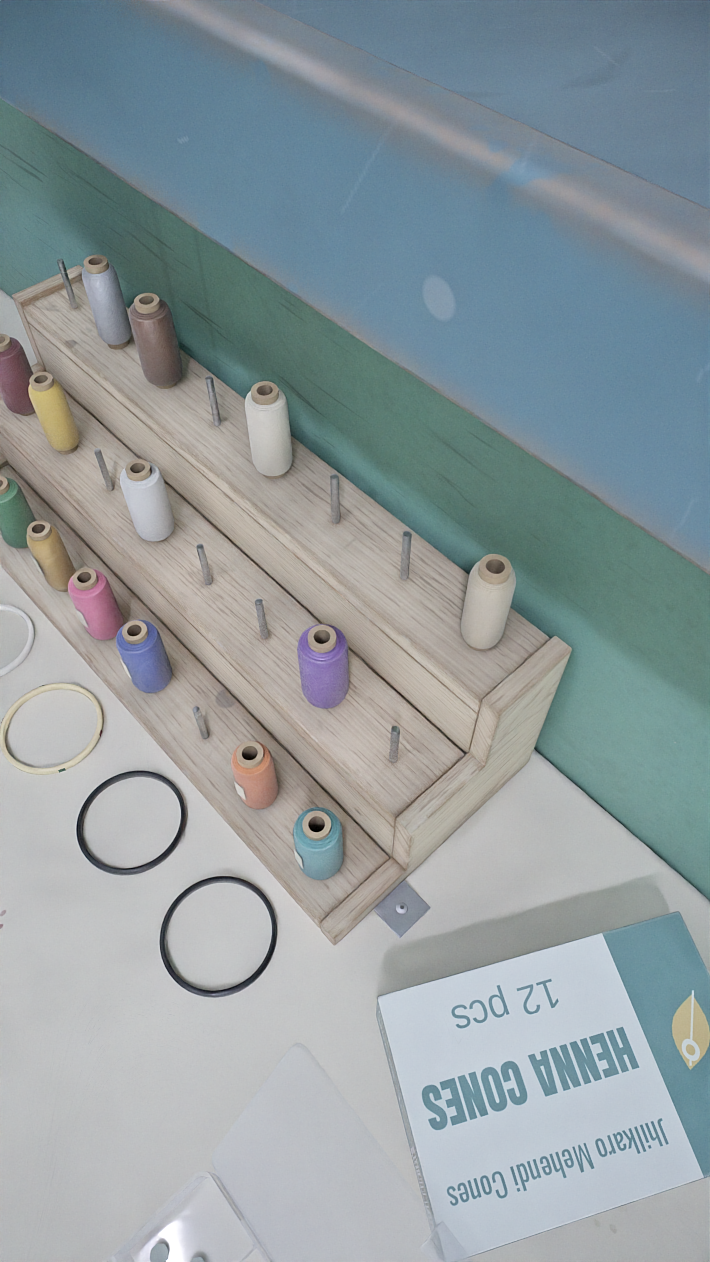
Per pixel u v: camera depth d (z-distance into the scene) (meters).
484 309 0.086
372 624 0.452
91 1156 0.411
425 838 0.457
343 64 0.085
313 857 0.437
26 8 0.120
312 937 0.470
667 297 0.069
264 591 0.521
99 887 0.486
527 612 0.456
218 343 0.547
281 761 0.519
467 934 0.471
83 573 0.529
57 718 0.550
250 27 0.090
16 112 0.575
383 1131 0.417
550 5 0.113
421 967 0.461
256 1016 0.447
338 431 0.496
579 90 0.099
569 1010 0.406
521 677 0.413
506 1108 0.383
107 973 0.459
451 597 0.446
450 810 0.457
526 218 0.075
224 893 0.484
